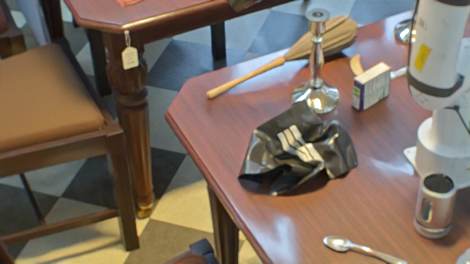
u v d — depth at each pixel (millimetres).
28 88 2401
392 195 1645
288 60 1941
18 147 2264
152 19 2146
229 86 1893
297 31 3437
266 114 1840
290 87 1909
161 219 2676
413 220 1595
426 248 1542
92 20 2144
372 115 1828
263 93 1896
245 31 3448
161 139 2963
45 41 2661
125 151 2346
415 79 1457
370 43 2028
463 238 1557
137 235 2551
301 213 1616
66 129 2284
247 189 1669
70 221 2450
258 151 1690
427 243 1551
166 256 2561
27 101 2357
